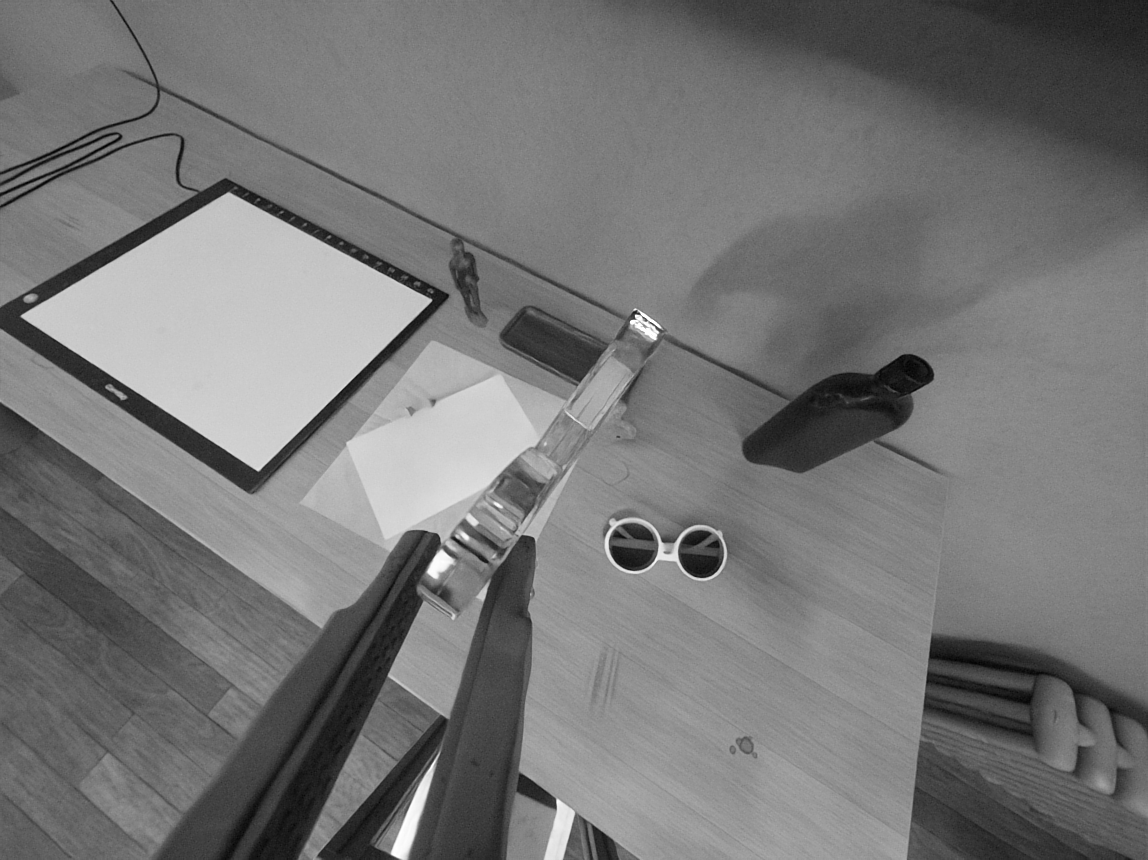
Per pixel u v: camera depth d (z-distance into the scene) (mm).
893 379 320
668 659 398
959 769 1129
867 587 446
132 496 1265
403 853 856
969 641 900
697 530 458
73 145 650
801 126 321
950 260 343
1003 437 452
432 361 527
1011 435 445
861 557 460
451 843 58
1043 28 233
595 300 616
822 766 371
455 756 68
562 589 418
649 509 464
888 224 345
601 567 431
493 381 520
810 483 496
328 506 435
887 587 447
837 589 442
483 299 582
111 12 659
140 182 627
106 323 504
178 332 506
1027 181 283
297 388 486
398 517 435
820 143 324
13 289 523
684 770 361
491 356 539
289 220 608
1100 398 371
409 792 588
